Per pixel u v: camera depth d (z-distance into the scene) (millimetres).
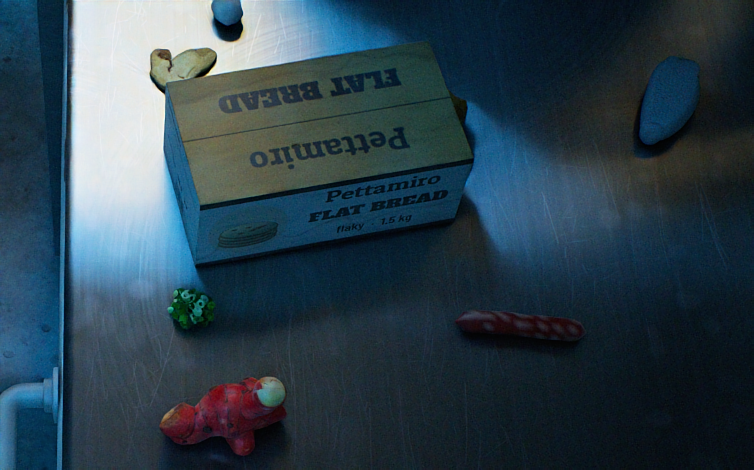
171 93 1220
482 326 1210
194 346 1213
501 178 1296
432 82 1230
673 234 1272
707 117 1331
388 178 1193
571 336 1208
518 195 1288
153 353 1209
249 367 1204
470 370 1206
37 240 2275
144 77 1341
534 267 1254
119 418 1181
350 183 1187
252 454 1168
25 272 2248
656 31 1377
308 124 1208
